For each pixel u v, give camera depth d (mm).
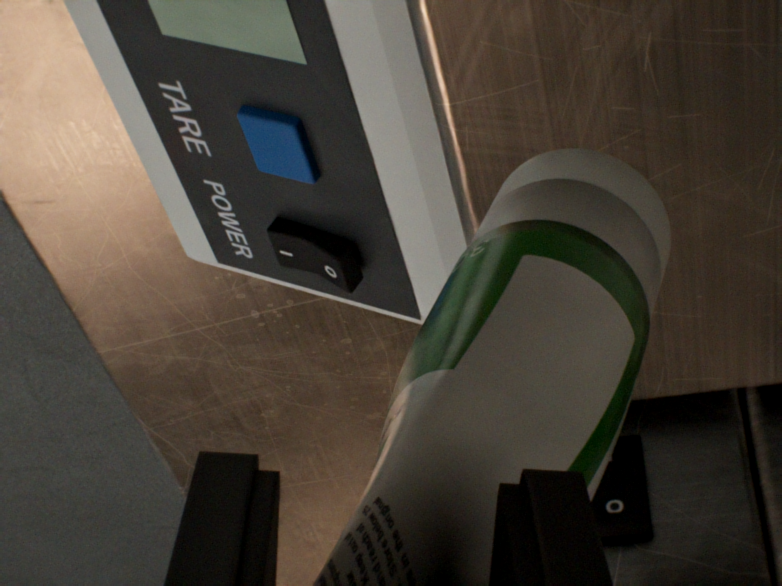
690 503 462
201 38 358
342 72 343
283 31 341
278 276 436
